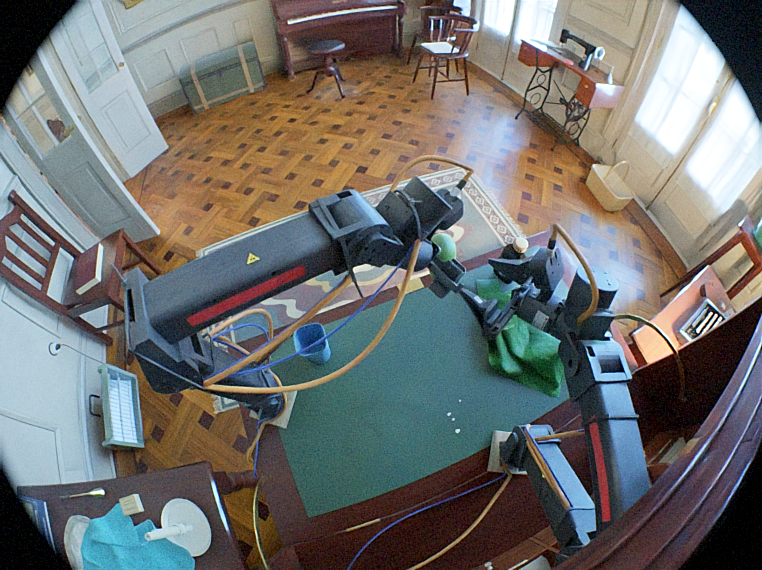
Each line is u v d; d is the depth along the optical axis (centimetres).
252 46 247.6
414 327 70.5
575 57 172.0
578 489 30.8
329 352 65.3
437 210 34.3
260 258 26.7
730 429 9.5
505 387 62.8
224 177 213.7
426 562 45.2
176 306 23.2
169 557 43.8
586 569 8.8
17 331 78.5
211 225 189.6
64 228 128.5
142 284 24.0
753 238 78.3
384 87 273.7
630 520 10.8
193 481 54.7
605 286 31.8
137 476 53.7
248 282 26.0
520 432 45.7
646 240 174.7
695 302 77.2
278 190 201.8
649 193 182.3
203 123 262.9
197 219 193.4
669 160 151.8
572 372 32.3
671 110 129.5
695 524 6.1
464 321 70.8
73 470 84.1
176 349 26.1
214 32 241.5
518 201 190.9
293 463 56.5
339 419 61.0
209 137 246.7
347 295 159.8
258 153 225.6
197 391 136.5
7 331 71.3
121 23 170.8
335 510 51.8
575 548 20.9
